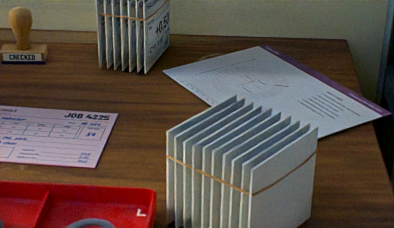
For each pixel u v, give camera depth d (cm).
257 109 65.9
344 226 66.7
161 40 93.5
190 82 89.2
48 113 82.4
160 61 94.6
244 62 94.1
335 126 81.0
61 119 81.4
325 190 71.3
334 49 98.7
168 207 65.2
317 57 96.5
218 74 91.1
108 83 89.2
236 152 60.2
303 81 90.0
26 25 90.9
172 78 90.2
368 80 104.8
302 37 102.3
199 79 89.9
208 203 62.6
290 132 63.7
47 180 71.8
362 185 72.1
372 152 77.2
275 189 60.2
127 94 86.9
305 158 62.7
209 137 61.7
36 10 101.7
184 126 63.4
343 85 89.9
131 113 83.2
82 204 67.8
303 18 101.1
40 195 67.9
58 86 88.3
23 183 67.5
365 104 85.3
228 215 61.9
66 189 67.4
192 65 93.1
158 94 87.1
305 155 62.6
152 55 91.7
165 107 84.5
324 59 96.0
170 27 102.2
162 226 66.1
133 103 85.1
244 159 59.6
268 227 61.4
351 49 102.8
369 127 81.6
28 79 89.6
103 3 89.9
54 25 102.6
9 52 92.1
